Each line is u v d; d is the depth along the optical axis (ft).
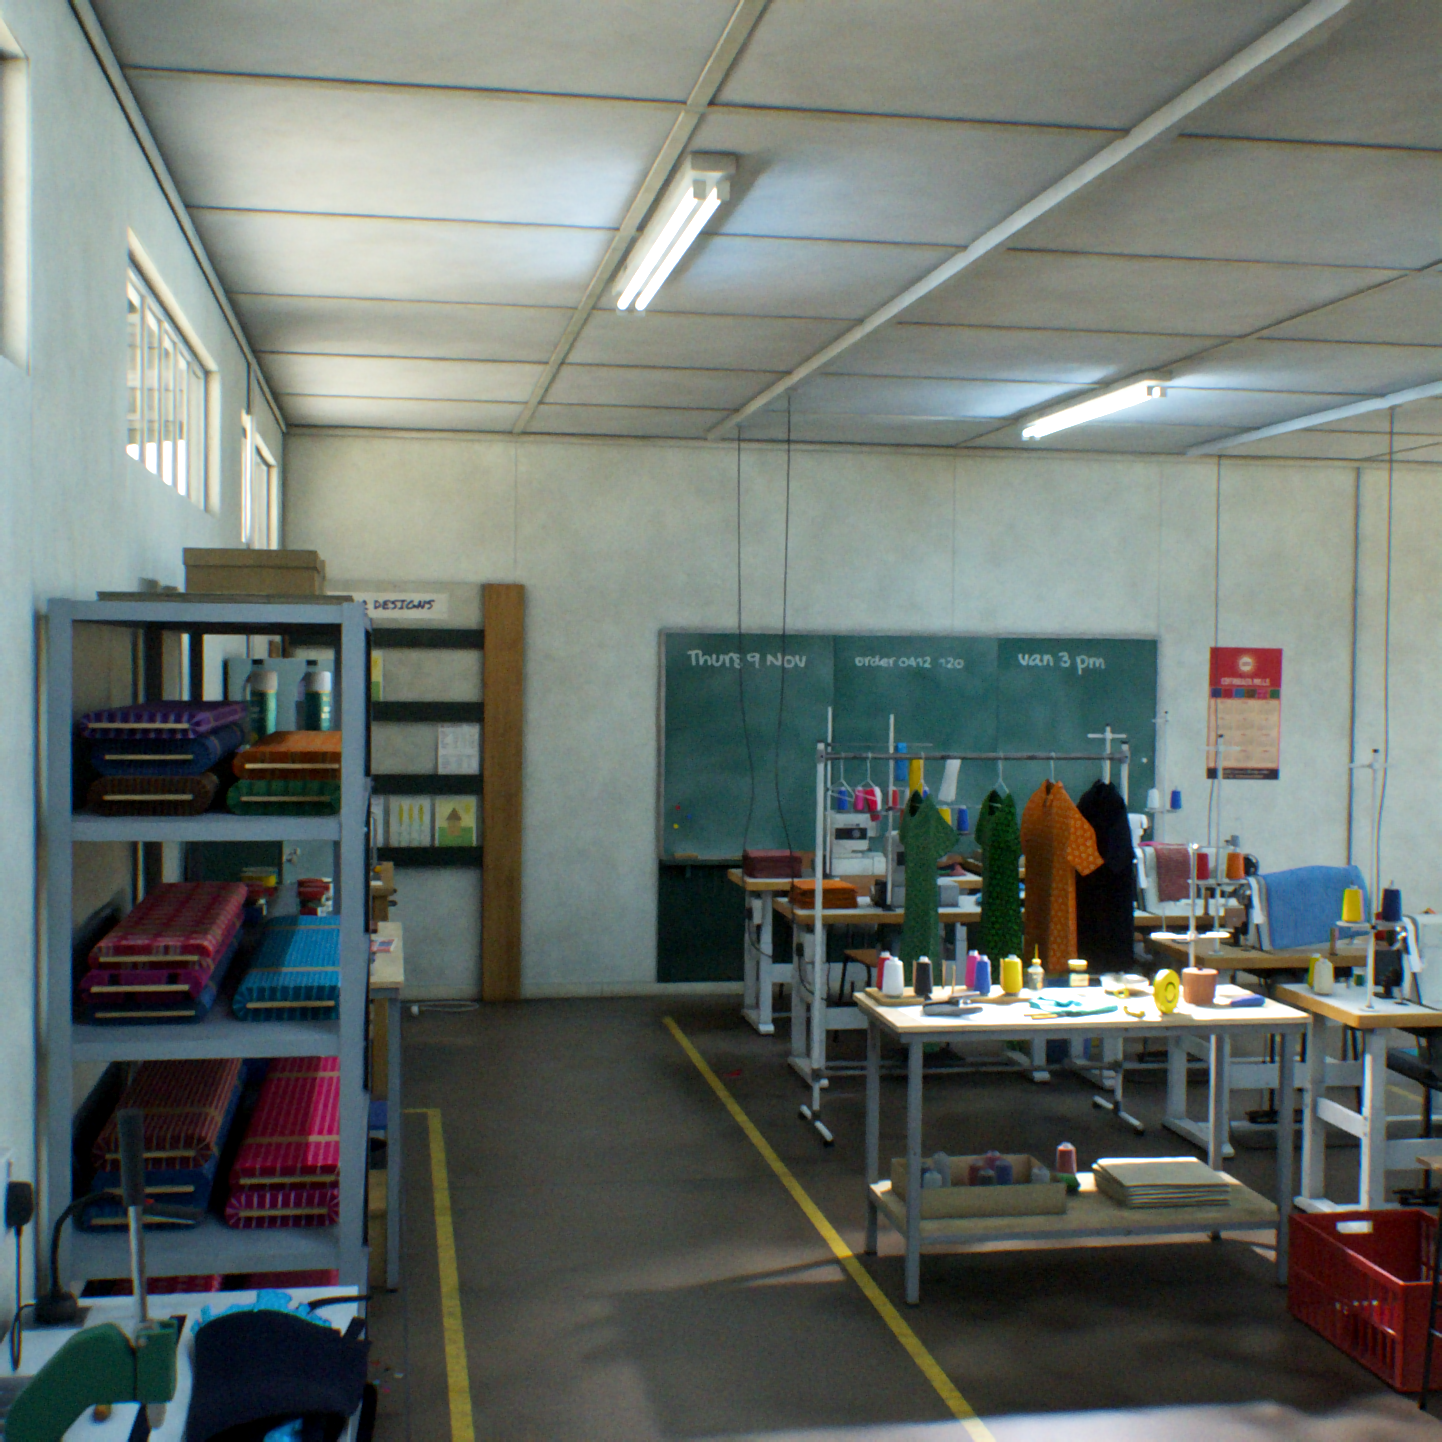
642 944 33.031
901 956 24.551
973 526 33.813
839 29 11.540
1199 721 34.696
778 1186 21.182
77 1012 11.311
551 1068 27.145
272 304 20.797
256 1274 11.827
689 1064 27.520
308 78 12.638
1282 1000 22.668
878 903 26.839
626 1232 19.417
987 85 12.624
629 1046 28.751
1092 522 34.201
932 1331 16.644
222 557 14.051
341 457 31.840
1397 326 21.350
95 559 11.897
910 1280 17.253
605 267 18.497
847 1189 21.093
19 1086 9.559
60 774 9.902
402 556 32.075
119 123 12.823
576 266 18.598
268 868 16.543
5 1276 9.237
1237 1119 24.561
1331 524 35.015
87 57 11.482
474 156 14.560
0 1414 7.842
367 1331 14.192
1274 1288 17.900
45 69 10.111
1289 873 23.328
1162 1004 17.732
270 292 20.111
